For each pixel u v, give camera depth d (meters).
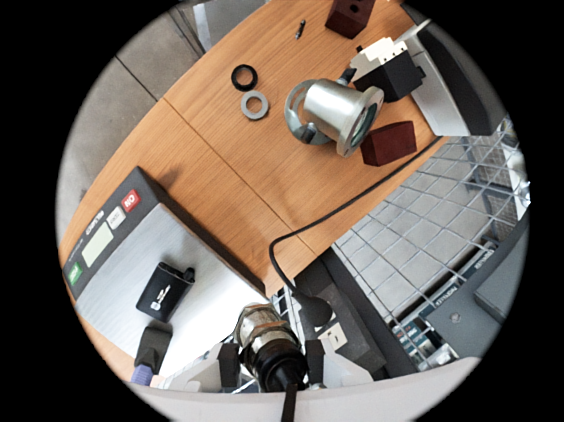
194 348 0.360
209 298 0.330
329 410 0.061
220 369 0.099
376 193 0.387
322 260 0.461
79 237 0.303
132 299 0.309
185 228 0.290
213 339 0.359
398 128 0.303
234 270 0.325
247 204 0.354
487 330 0.166
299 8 0.272
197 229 0.325
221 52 0.277
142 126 0.289
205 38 0.840
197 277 0.315
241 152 0.326
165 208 0.278
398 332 1.684
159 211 0.275
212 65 0.281
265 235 0.377
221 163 0.326
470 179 1.478
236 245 0.374
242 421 0.056
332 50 0.299
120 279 0.296
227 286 0.329
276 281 0.411
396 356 0.221
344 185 0.371
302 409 0.062
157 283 0.291
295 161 0.344
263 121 0.317
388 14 0.290
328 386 0.100
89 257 0.298
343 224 0.396
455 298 0.214
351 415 0.058
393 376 0.207
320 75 0.309
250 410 0.061
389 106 0.340
